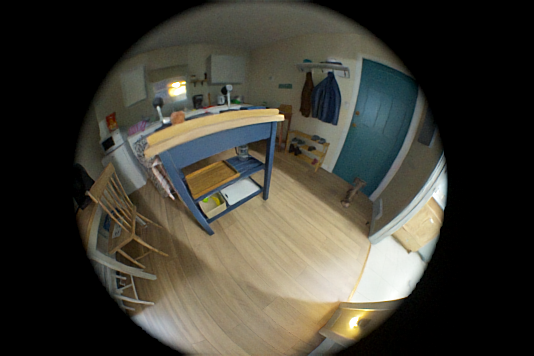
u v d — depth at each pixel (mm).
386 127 714
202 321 320
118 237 310
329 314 348
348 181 1530
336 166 1621
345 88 900
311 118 1585
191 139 407
